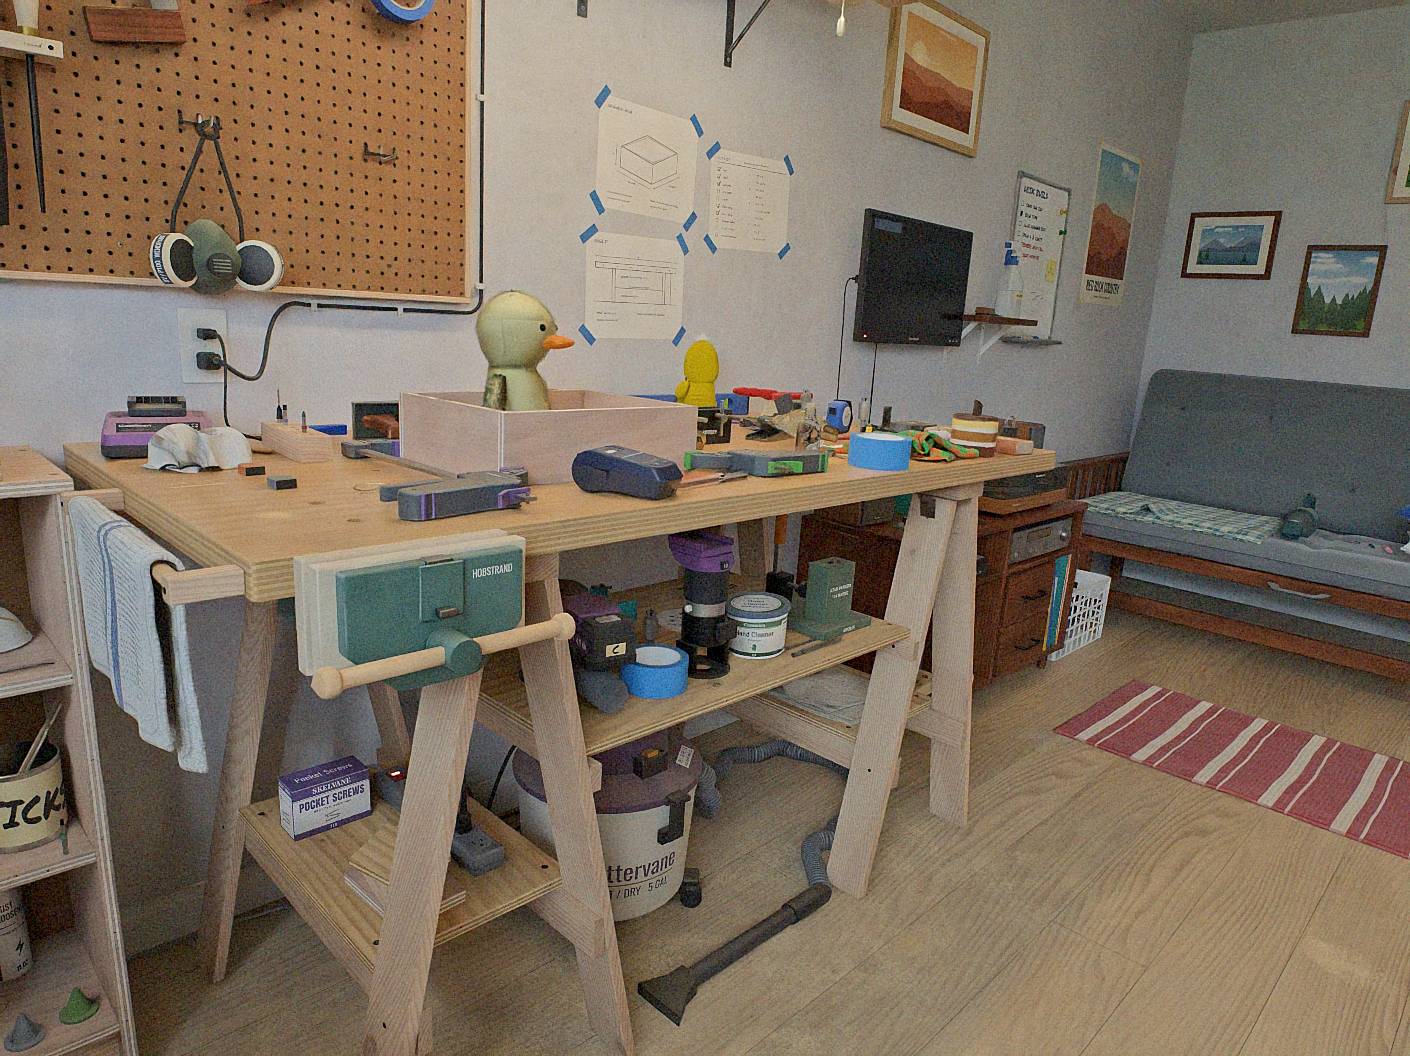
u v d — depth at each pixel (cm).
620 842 150.6
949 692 193.1
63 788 118.1
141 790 144.6
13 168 114.8
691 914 168.1
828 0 210.9
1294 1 339.8
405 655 77.3
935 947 162.7
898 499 254.8
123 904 146.1
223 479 108.5
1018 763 236.0
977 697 278.0
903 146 253.2
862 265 238.6
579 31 172.5
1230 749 249.9
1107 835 203.4
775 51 210.3
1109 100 339.1
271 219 138.6
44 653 113.5
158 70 125.7
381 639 78.5
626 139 185.4
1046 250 325.3
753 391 210.3
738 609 149.5
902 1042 140.1
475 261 167.4
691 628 140.6
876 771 174.4
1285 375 378.8
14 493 100.4
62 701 117.5
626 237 191.0
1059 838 201.1
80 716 110.4
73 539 106.0
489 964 151.7
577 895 125.6
